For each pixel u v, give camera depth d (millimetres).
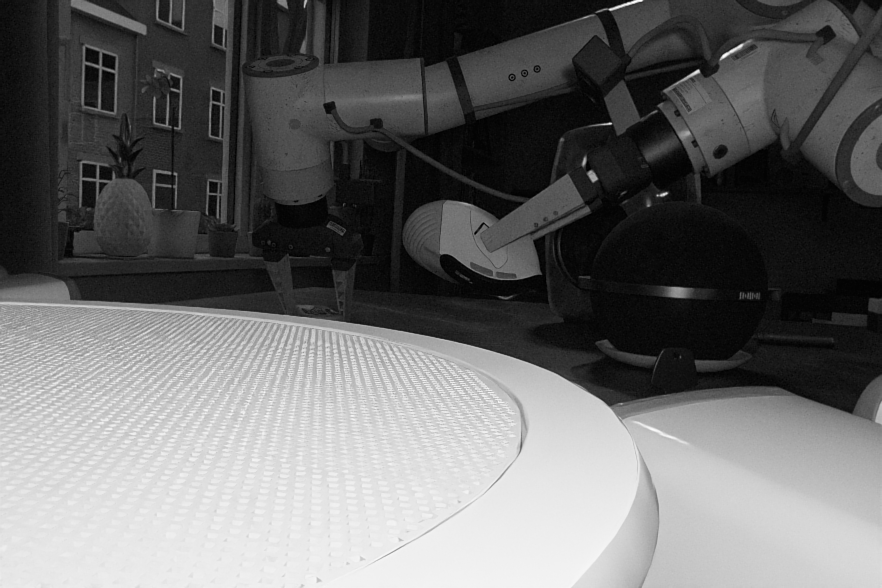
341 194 945
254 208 2297
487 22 4818
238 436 100
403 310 1282
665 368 509
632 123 637
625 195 643
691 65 895
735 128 596
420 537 68
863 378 795
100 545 64
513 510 76
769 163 4746
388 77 805
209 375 142
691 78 614
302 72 795
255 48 2532
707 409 179
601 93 620
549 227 698
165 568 61
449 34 3044
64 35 1777
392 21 3373
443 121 924
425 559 63
